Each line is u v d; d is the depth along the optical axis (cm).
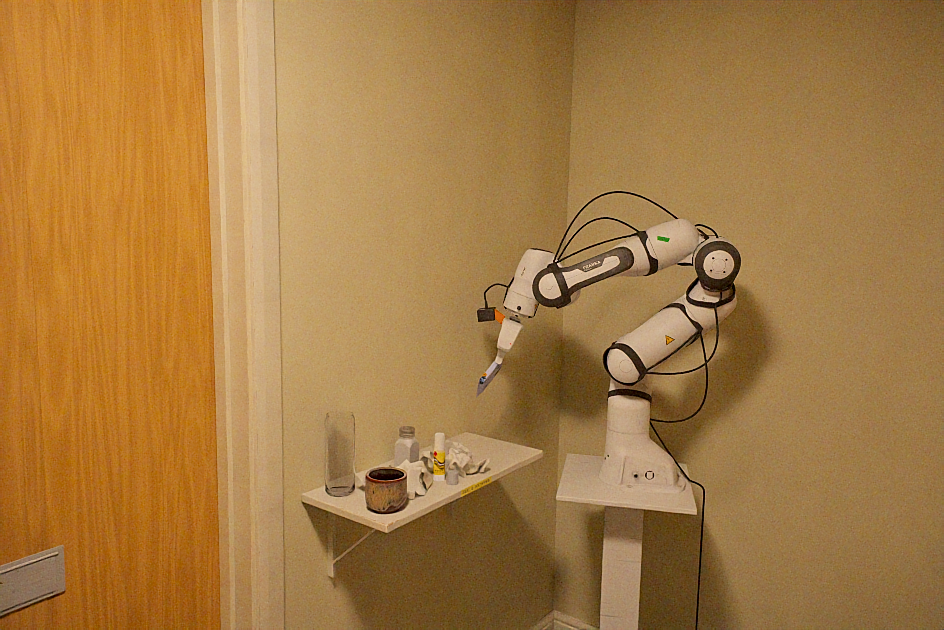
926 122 180.1
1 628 122.7
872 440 194.1
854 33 187.4
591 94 232.1
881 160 186.5
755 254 206.9
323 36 151.9
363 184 165.2
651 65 219.5
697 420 221.9
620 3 223.4
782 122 199.3
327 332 160.8
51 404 125.0
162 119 135.7
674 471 187.1
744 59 203.6
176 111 137.7
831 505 201.8
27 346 121.1
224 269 144.6
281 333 150.6
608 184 231.6
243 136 138.8
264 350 145.6
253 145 139.2
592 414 243.5
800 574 208.7
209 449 150.7
